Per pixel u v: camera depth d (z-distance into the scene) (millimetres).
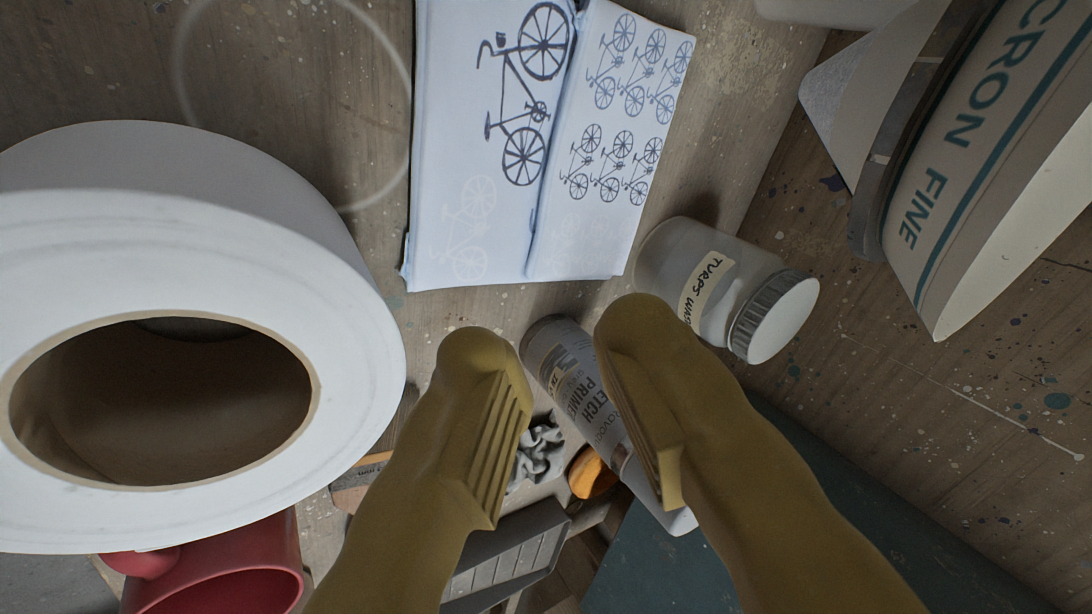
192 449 167
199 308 125
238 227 119
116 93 161
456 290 299
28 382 126
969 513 327
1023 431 296
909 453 354
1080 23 78
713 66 312
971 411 318
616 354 86
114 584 280
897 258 131
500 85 229
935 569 302
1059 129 79
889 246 134
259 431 178
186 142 154
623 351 85
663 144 306
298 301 140
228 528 178
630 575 486
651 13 262
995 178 91
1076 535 282
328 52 188
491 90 227
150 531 158
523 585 599
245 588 260
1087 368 268
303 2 175
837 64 151
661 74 273
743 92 344
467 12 200
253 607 252
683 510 236
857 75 138
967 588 293
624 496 691
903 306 343
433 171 230
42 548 140
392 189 236
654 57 261
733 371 486
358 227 238
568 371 318
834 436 403
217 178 133
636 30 242
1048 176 161
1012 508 306
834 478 366
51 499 132
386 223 245
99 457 144
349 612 59
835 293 384
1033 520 298
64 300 107
